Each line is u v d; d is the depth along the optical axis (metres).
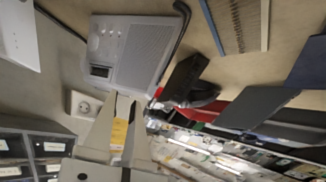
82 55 0.272
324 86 0.158
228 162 2.677
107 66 0.198
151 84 0.185
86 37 0.242
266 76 0.194
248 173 2.492
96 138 0.086
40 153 0.293
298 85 0.171
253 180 2.467
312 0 0.094
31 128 0.228
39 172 0.328
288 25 0.115
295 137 0.491
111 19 0.167
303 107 0.251
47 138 0.251
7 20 0.133
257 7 0.109
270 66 0.171
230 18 0.124
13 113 0.286
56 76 0.276
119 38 0.174
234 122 0.262
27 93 0.272
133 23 0.159
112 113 0.098
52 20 0.208
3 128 0.192
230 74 0.217
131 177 0.080
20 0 0.135
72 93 0.289
